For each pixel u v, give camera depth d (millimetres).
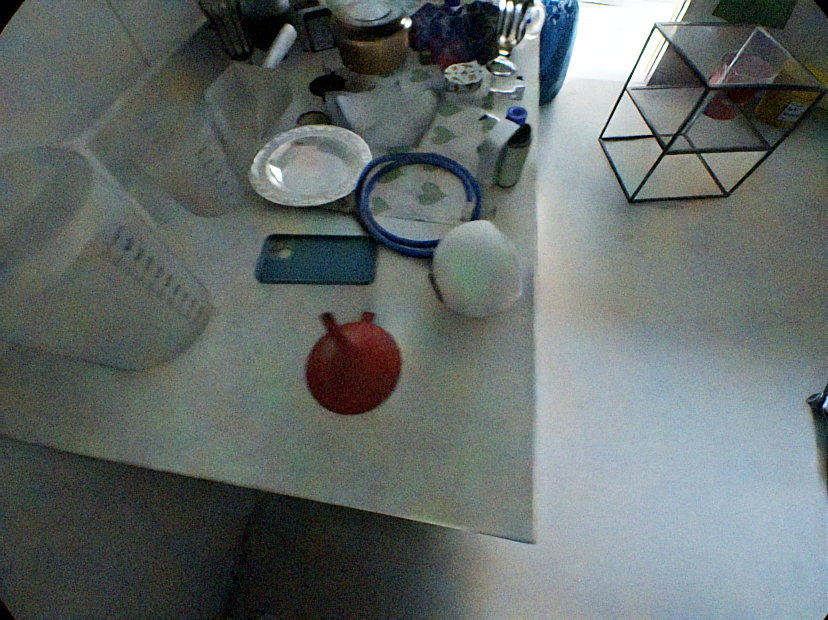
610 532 1031
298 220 474
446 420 342
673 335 1337
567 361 1290
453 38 636
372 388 339
